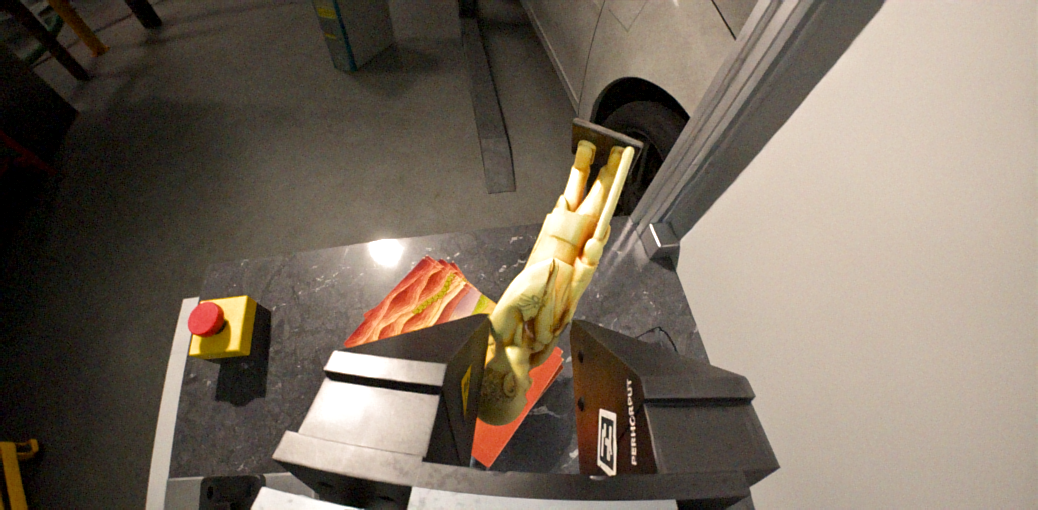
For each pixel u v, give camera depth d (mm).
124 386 889
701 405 58
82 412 826
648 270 457
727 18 583
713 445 52
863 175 193
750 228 314
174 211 1235
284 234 1225
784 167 261
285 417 331
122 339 960
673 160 373
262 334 358
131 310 1014
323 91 1661
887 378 187
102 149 1388
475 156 1483
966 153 129
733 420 56
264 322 366
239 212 1258
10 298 959
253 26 2037
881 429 190
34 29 1320
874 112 177
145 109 1555
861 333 207
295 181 1352
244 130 1492
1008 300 117
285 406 337
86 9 2337
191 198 1274
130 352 944
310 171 1383
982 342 130
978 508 124
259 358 346
